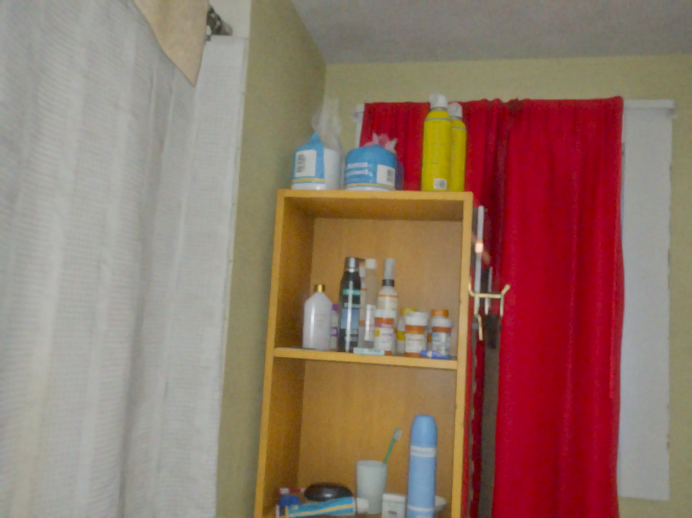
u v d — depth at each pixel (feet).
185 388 3.673
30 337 2.554
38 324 2.583
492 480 4.169
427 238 5.233
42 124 2.552
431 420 4.274
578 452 5.089
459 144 4.670
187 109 3.722
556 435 5.158
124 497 3.220
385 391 5.169
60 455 2.682
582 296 5.229
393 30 5.343
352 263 4.520
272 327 4.480
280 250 4.534
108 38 2.876
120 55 2.945
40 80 2.519
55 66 2.610
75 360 2.738
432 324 4.558
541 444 5.076
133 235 3.063
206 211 3.762
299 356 4.425
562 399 5.204
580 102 5.373
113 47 2.905
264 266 4.571
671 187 5.411
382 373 5.189
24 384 2.537
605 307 5.104
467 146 5.479
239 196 4.046
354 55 5.878
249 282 4.283
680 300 5.306
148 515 3.516
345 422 5.205
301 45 5.276
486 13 4.978
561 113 5.403
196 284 3.726
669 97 5.490
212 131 3.803
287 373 4.825
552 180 5.357
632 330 5.290
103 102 2.854
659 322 5.258
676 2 4.693
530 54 5.656
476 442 5.245
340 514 4.441
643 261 5.329
